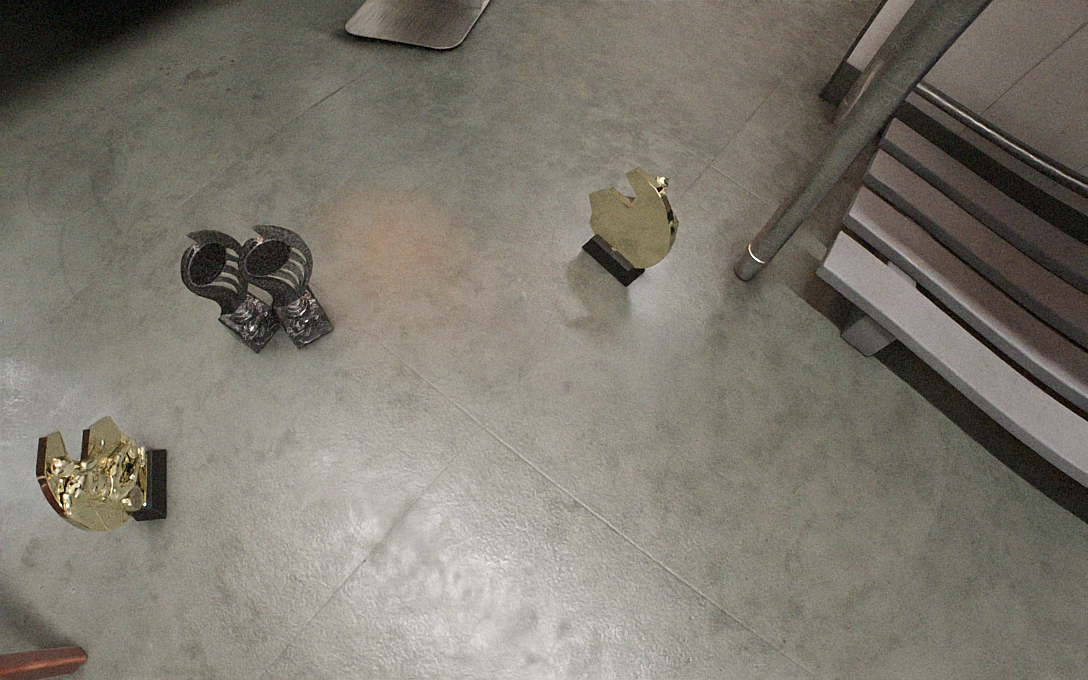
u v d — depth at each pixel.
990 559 0.609
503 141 0.817
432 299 0.690
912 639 0.558
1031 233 0.749
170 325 0.639
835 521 0.616
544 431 0.633
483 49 0.916
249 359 0.632
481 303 0.694
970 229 0.731
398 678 0.505
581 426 0.640
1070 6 0.642
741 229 0.792
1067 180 0.725
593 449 0.629
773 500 0.622
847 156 0.497
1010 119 0.764
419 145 0.799
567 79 0.898
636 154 0.834
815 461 0.648
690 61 0.967
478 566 0.563
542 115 0.851
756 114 0.919
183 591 0.512
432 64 0.886
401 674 0.507
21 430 0.558
